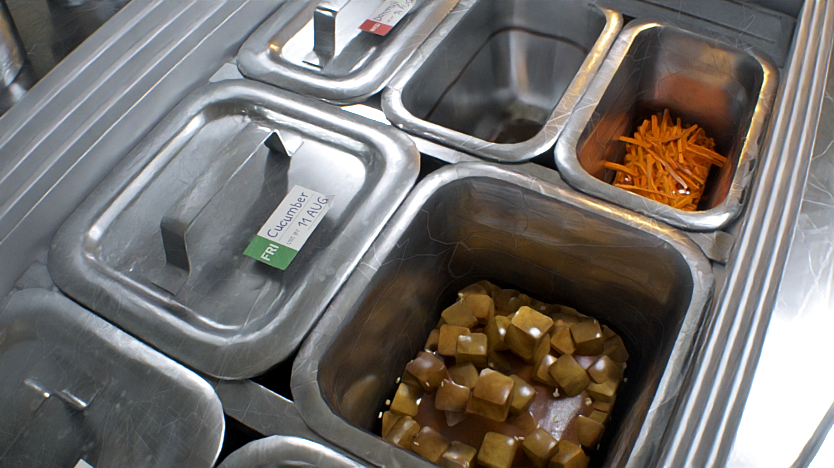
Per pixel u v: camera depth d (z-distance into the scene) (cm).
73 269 38.3
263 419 33.2
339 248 38.4
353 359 37.7
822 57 37.8
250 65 47.9
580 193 40.2
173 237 37.1
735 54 47.9
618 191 40.2
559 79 56.2
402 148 42.6
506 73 57.3
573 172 41.2
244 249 39.3
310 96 46.0
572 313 42.9
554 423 38.7
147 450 32.4
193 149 44.1
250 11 49.4
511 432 38.5
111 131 41.8
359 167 42.5
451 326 41.2
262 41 49.4
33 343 36.1
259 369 34.3
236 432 49.4
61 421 33.3
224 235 39.9
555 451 36.9
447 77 50.6
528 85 57.9
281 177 42.3
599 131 46.1
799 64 41.2
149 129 44.8
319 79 46.6
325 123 44.1
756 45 48.3
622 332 43.4
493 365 40.8
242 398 33.9
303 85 46.3
